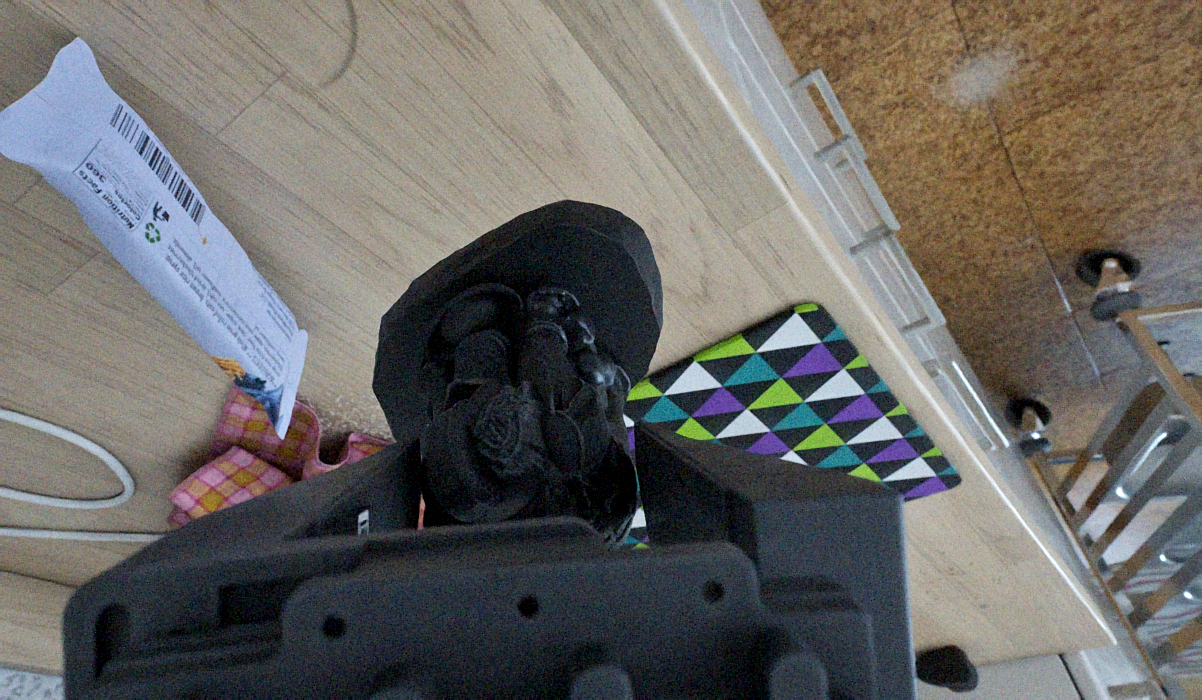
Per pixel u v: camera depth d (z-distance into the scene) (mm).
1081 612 702
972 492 531
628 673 80
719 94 285
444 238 334
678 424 447
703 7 568
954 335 1804
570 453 152
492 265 196
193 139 293
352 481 124
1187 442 1414
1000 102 1330
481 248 201
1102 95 1333
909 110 1329
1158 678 1583
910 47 1242
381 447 450
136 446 451
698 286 363
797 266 355
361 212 321
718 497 110
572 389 168
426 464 159
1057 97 1330
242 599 90
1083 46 1264
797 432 458
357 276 350
